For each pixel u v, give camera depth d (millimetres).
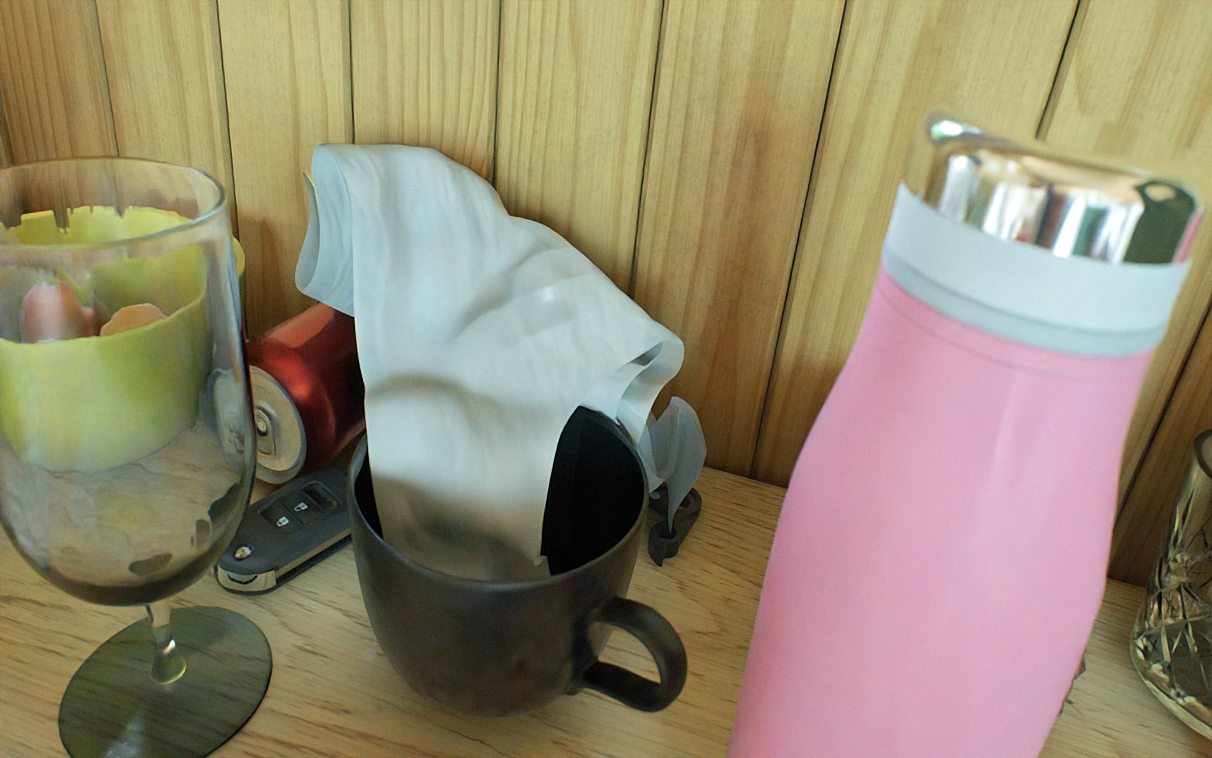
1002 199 137
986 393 147
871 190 381
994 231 139
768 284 412
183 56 458
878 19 354
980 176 139
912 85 359
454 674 264
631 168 410
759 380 433
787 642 187
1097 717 335
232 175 483
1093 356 141
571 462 344
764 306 417
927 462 155
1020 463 148
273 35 438
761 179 393
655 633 251
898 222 161
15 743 272
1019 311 140
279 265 494
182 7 447
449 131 430
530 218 435
